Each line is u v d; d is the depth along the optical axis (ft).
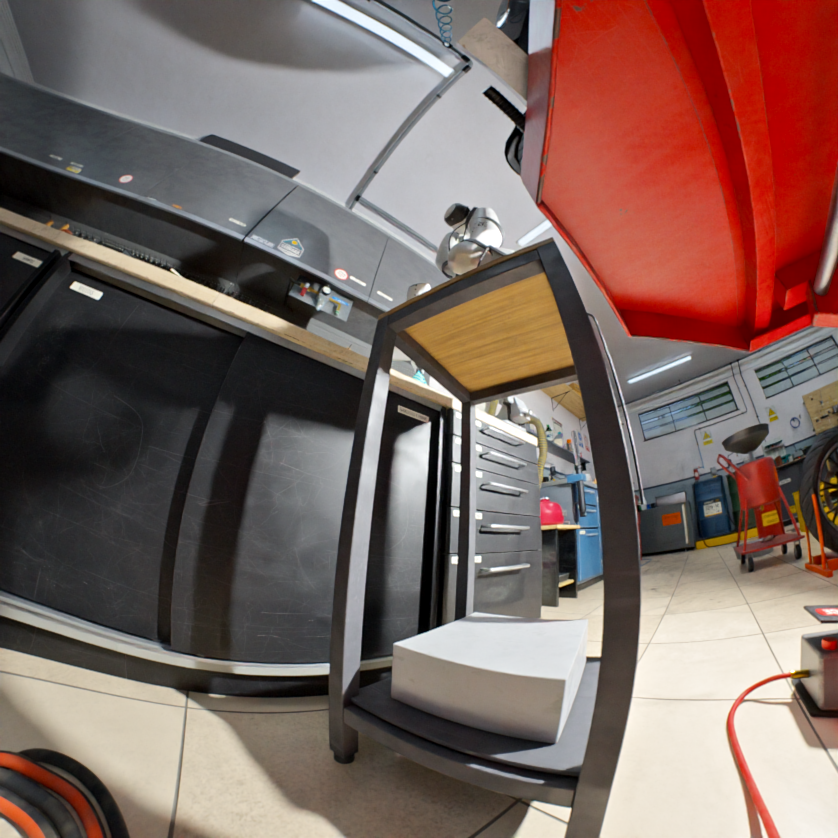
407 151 5.296
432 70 3.273
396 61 3.037
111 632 0.630
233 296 4.207
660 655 1.563
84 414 0.930
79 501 0.787
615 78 0.343
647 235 0.852
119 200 1.983
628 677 0.449
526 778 0.393
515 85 0.504
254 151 4.530
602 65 0.318
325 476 1.929
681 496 10.608
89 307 0.999
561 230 0.775
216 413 1.540
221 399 1.586
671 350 11.053
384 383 1.706
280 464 1.741
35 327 0.640
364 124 4.545
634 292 1.146
